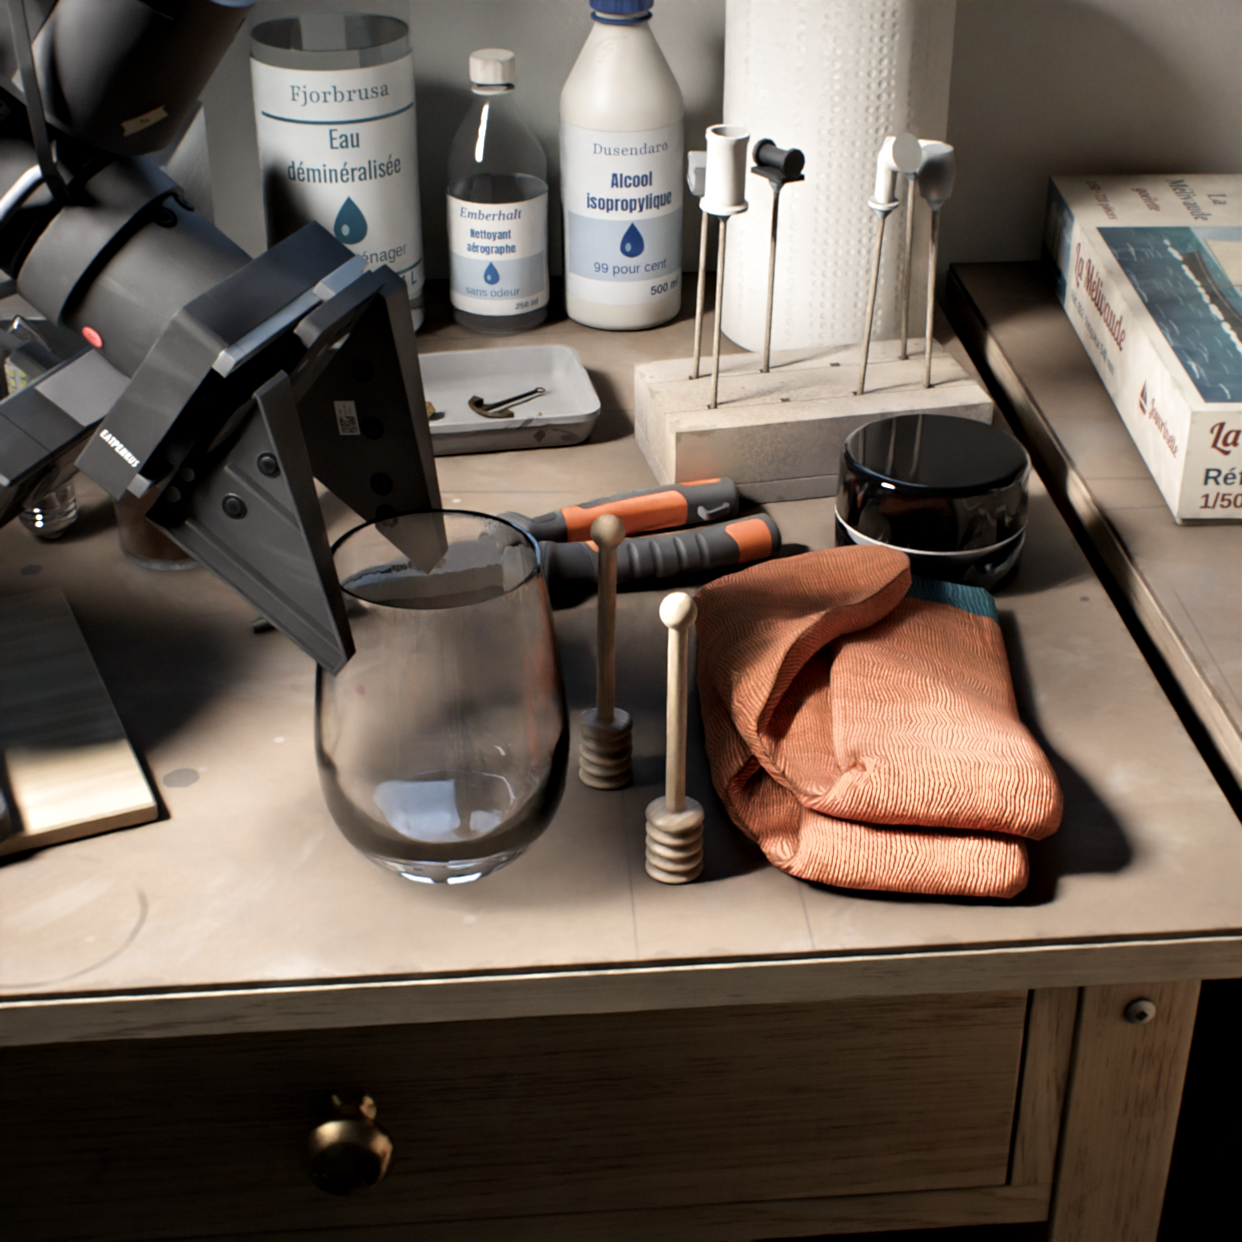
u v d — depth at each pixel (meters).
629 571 0.912
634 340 1.172
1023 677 0.858
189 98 0.650
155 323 0.658
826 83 1.063
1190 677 0.876
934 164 0.947
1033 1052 0.779
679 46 1.200
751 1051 0.764
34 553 0.951
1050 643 0.882
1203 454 0.954
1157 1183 0.815
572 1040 0.754
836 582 0.864
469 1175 0.782
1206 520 0.974
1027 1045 0.777
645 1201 0.797
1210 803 0.780
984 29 1.210
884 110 1.072
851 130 1.074
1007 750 0.745
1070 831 0.765
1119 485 1.013
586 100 1.122
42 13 0.622
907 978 0.714
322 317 0.663
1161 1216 1.326
